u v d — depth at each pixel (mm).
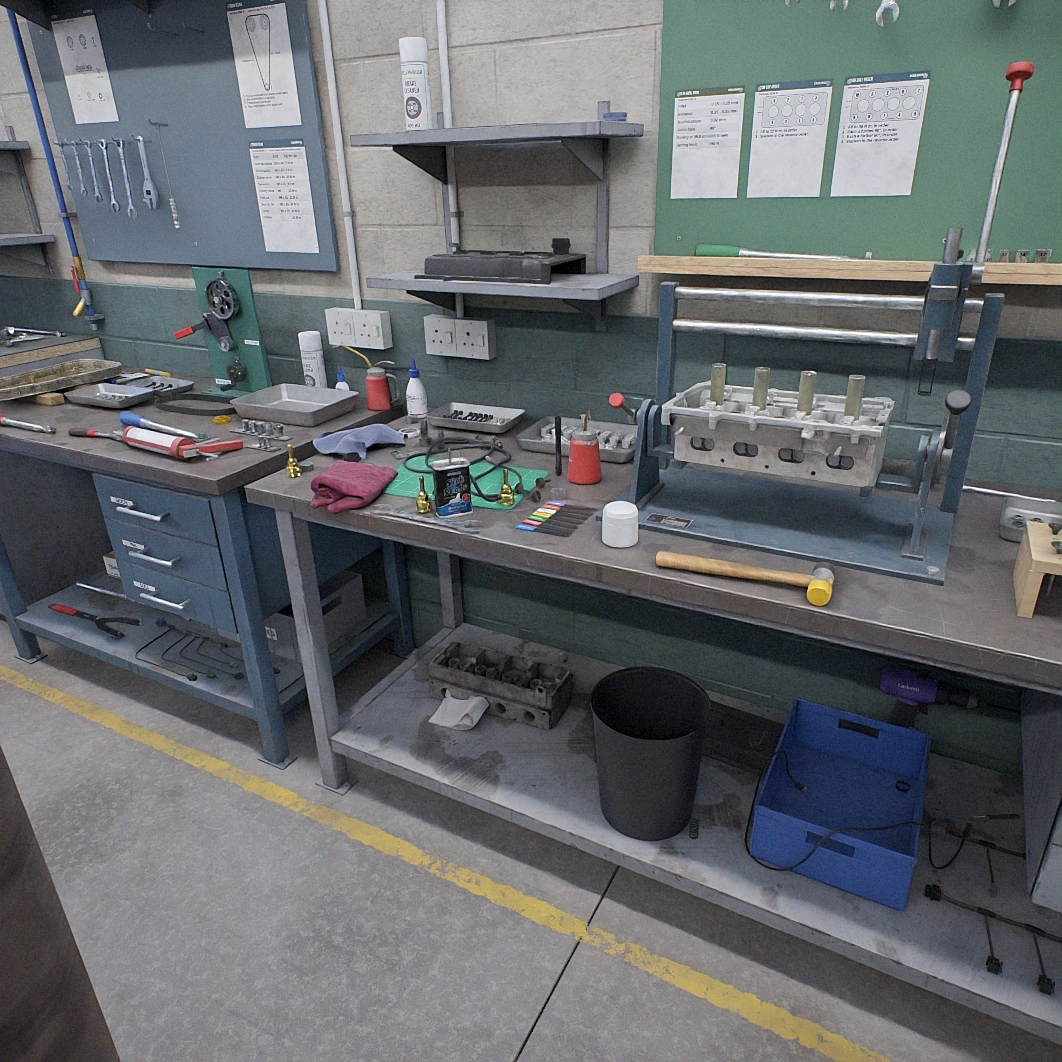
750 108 1615
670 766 1625
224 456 1972
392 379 2373
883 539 1415
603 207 1854
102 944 1744
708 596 1308
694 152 1695
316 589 1924
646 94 1728
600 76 1760
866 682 2006
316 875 1894
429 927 1755
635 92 1737
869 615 1205
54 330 3097
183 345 2770
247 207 2348
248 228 2377
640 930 1734
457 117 1958
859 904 1573
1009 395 1614
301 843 1985
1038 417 1605
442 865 1909
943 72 1445
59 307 3023
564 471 1810
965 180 1489
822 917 1548
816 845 1569
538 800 1850
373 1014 1580
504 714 2114
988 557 1367
